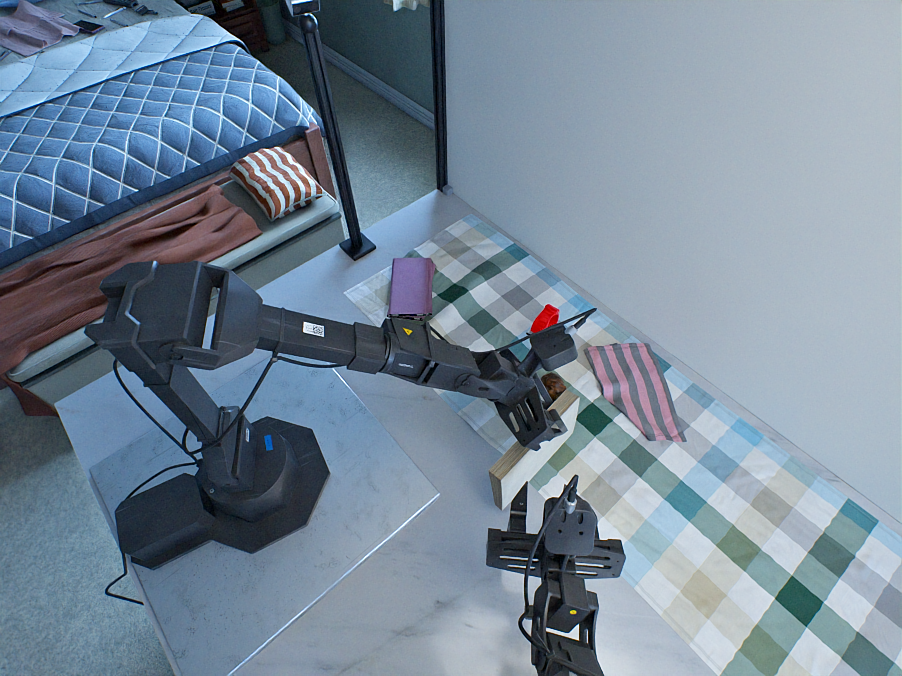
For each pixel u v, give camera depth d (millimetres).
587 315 601
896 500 745
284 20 3631
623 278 931
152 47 2188
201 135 1930
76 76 2053
